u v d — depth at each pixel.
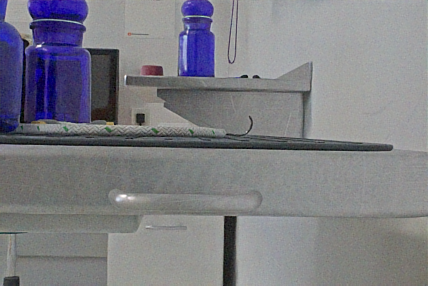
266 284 1.352
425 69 0.507
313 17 0.934
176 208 0.267
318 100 0.889
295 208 0.296
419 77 0.519
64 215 0.387
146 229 1.953
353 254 0.699
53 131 0.370
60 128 0.367
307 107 0.964
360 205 0.298
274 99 0.975
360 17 0.691
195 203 0.267
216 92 0.969
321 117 0.869
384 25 0.610
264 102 0.974
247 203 0.270
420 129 0.514
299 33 1.040
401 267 0.551
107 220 0.389
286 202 0.296
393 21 0.585
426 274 0.496
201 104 0.967
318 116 0.887
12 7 2.426
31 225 0.386
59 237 2.412
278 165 0.295
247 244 1.721
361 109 0.680
